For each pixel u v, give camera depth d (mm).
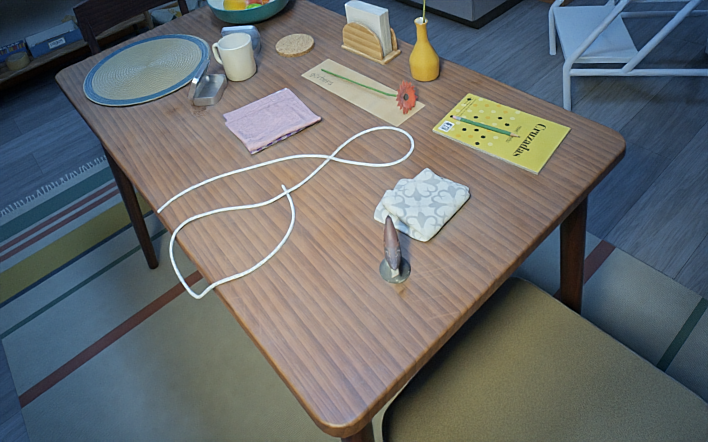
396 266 800
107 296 1792
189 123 1257
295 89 1307
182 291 1763
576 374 944
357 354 744
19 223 2148
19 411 1518
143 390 1509
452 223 904
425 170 986
